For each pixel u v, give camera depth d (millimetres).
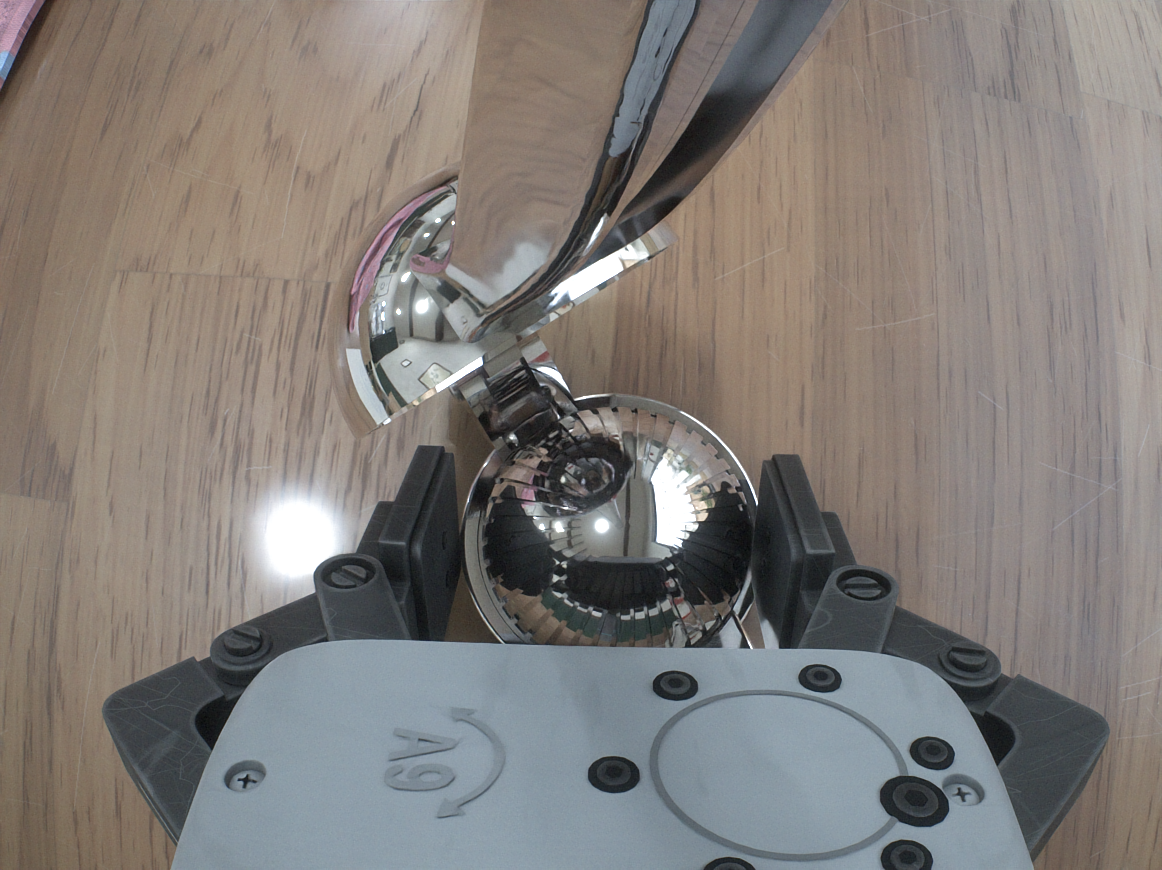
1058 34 260
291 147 216
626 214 79
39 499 188
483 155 71
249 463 198
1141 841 207
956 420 224
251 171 213
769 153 233
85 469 191
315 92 220
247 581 192
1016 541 219
